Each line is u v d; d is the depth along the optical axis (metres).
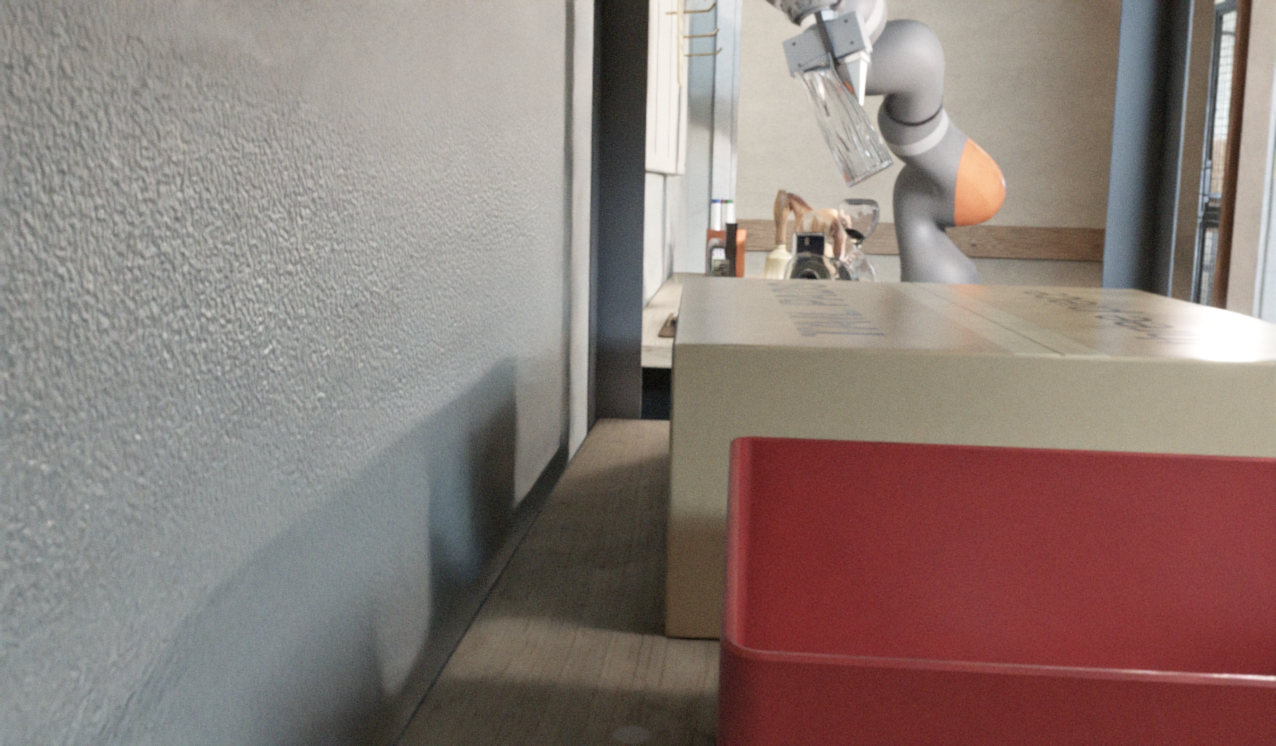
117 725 0.240
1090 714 0.197
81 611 0.225
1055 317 0.569
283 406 0.324
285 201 0.320
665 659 0.445
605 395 0.901
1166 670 0.373
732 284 0.716
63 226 0.214
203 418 0.275
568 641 0.461
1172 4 0.816
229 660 0.294
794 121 4.308
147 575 0.251
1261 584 0.366
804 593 0.381
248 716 0.307
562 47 0.793
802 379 0.446
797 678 0.201
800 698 0.202
